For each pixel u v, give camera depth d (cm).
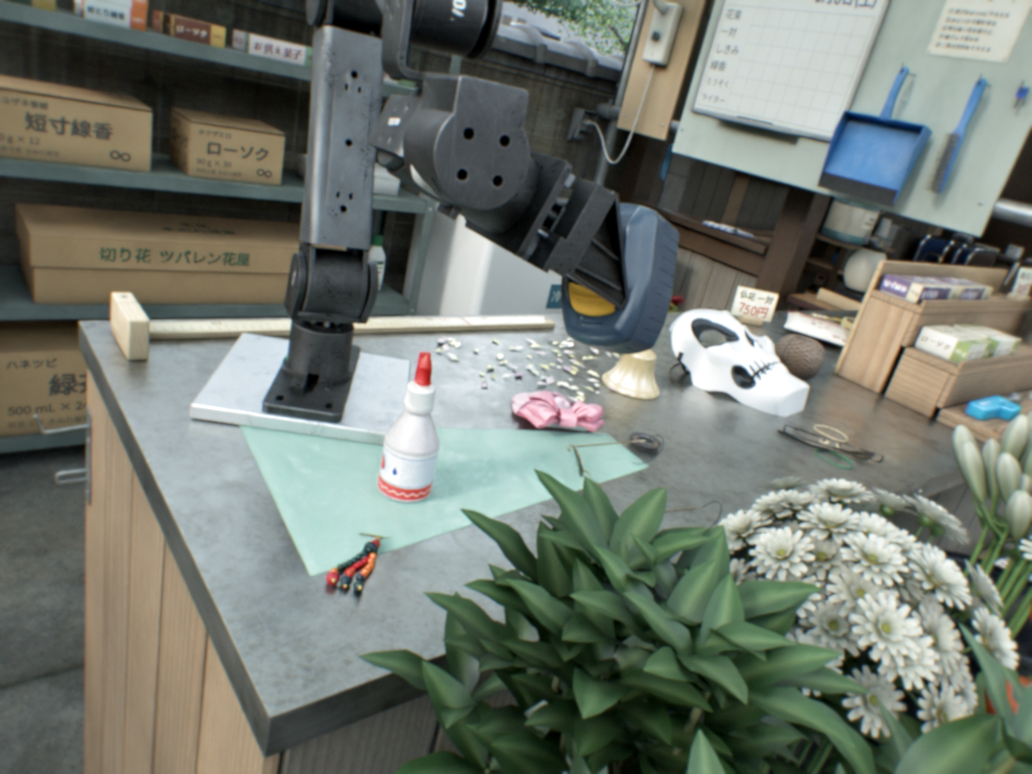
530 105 285.3
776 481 61.2
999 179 188.2
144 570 65.5
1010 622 94.0
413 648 47.6
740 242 273.5
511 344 107.3
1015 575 89.5
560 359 105.0
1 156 162.8
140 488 64.6
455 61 213.1
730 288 285.6
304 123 236.3
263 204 239.5
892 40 206.3
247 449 65.2
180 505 55.9
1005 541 92.4
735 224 373.7
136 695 72.0
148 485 60.2
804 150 228.5
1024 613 90.9
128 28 164.3
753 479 83.0
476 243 230.8
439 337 103.2
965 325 131.8
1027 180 513.2
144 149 178.8
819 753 59.7
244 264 202.8
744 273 280.3
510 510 65.6
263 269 206.7
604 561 35.3
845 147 213.0
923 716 47.1
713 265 291.4
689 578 36.3
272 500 59.1
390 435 61.6
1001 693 32.3
